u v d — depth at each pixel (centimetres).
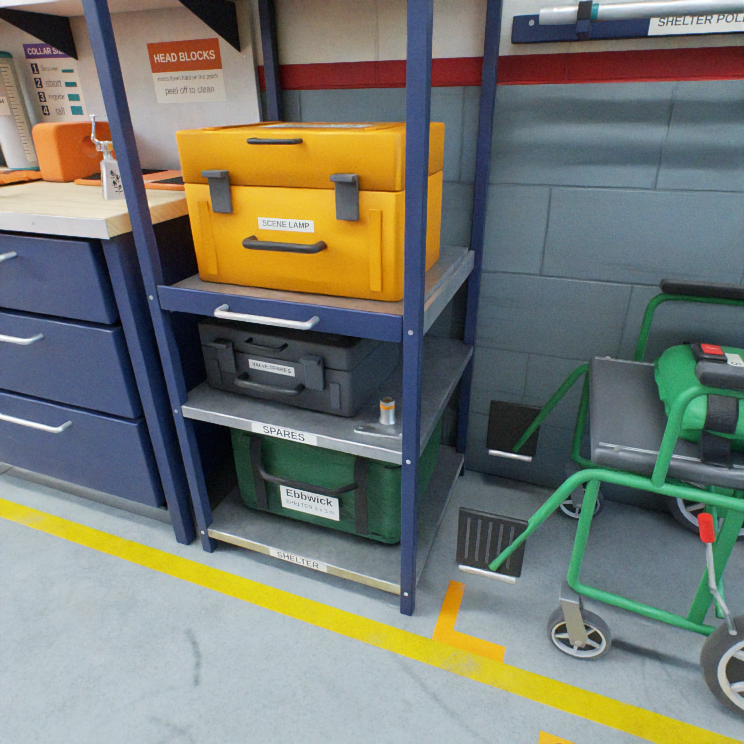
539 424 145.6
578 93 119.5
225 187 102.1
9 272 123.2
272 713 107.6
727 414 92.1
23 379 139.8
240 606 130.3
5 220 114.6
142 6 139.1
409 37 73.4
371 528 133.0
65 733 104.8
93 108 164.9
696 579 135.2
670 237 125.3
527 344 149.6
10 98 163.2
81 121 156.7
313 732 104.2
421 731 104.1
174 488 138.8
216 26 130.6
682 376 102.8
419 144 79.1
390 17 126.4
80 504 164.2
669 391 103.7
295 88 141.8
